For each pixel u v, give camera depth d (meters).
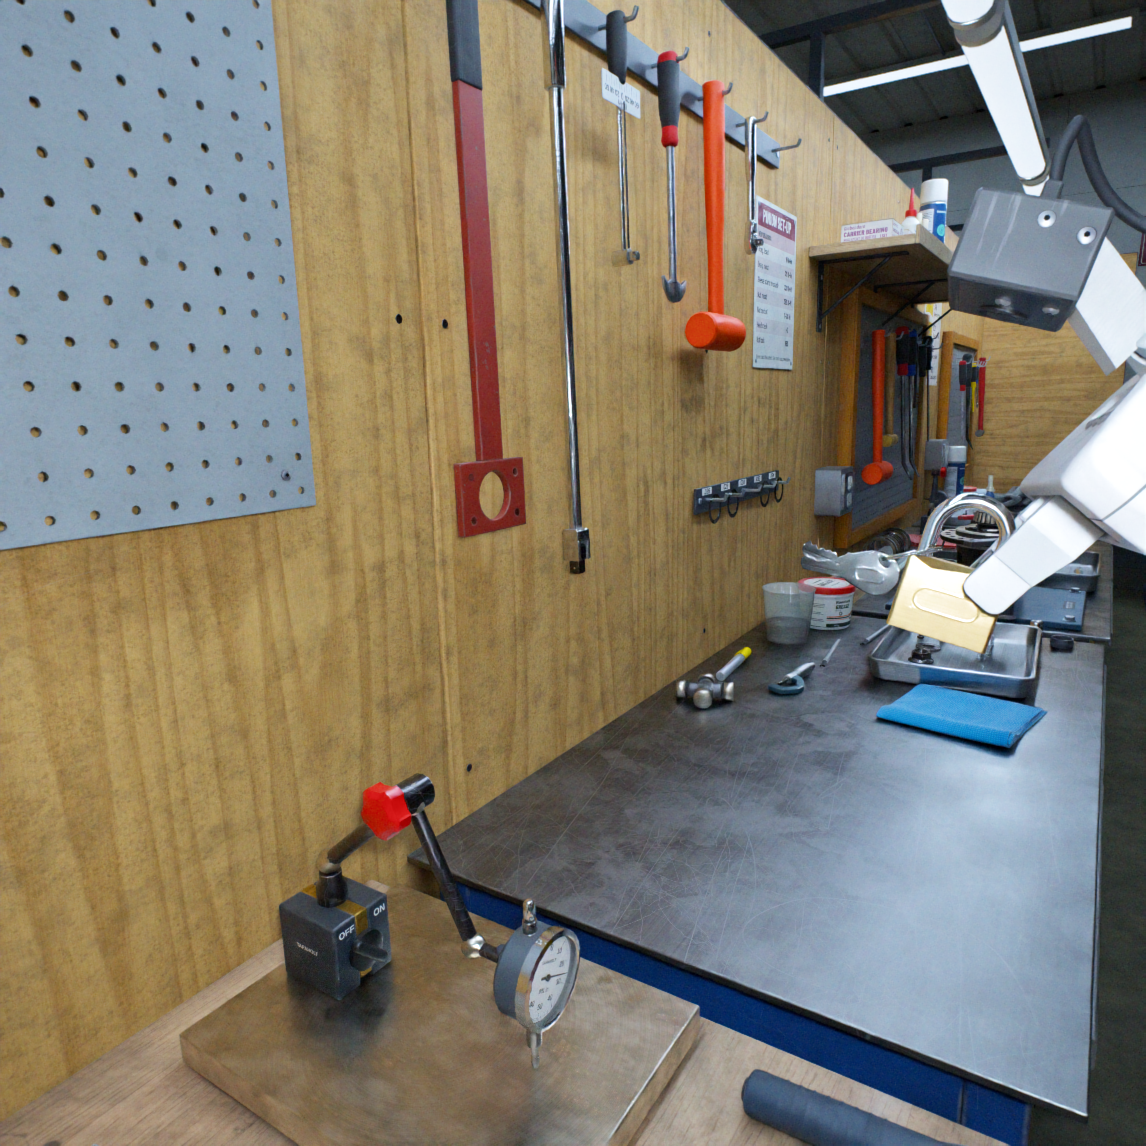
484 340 0.752
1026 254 0.292
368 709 0.727
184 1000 0.598
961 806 0.849
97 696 0.525
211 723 0.596
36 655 0.493
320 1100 0.475
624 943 0.654
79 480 0.482
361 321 0.680
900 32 4.260
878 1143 0.440
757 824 0.824
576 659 1.017
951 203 5.671
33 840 0.501
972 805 0.851
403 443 0.733
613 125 0.977
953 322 3.085
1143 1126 1.488
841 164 1.742
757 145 1.332
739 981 0.602
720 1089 0.507
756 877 0.732
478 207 0.732
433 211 0.738
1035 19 4.151
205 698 0.590
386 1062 0.502
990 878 0.722
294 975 0.579
